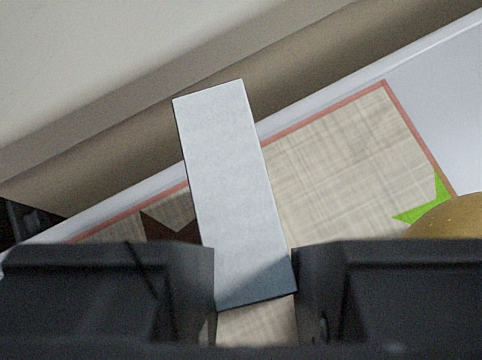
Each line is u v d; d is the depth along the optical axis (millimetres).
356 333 55
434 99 240
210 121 139
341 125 242
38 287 58
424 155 231
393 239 61
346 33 243
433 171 228
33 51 190
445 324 50
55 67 187
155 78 192
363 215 228
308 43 234
